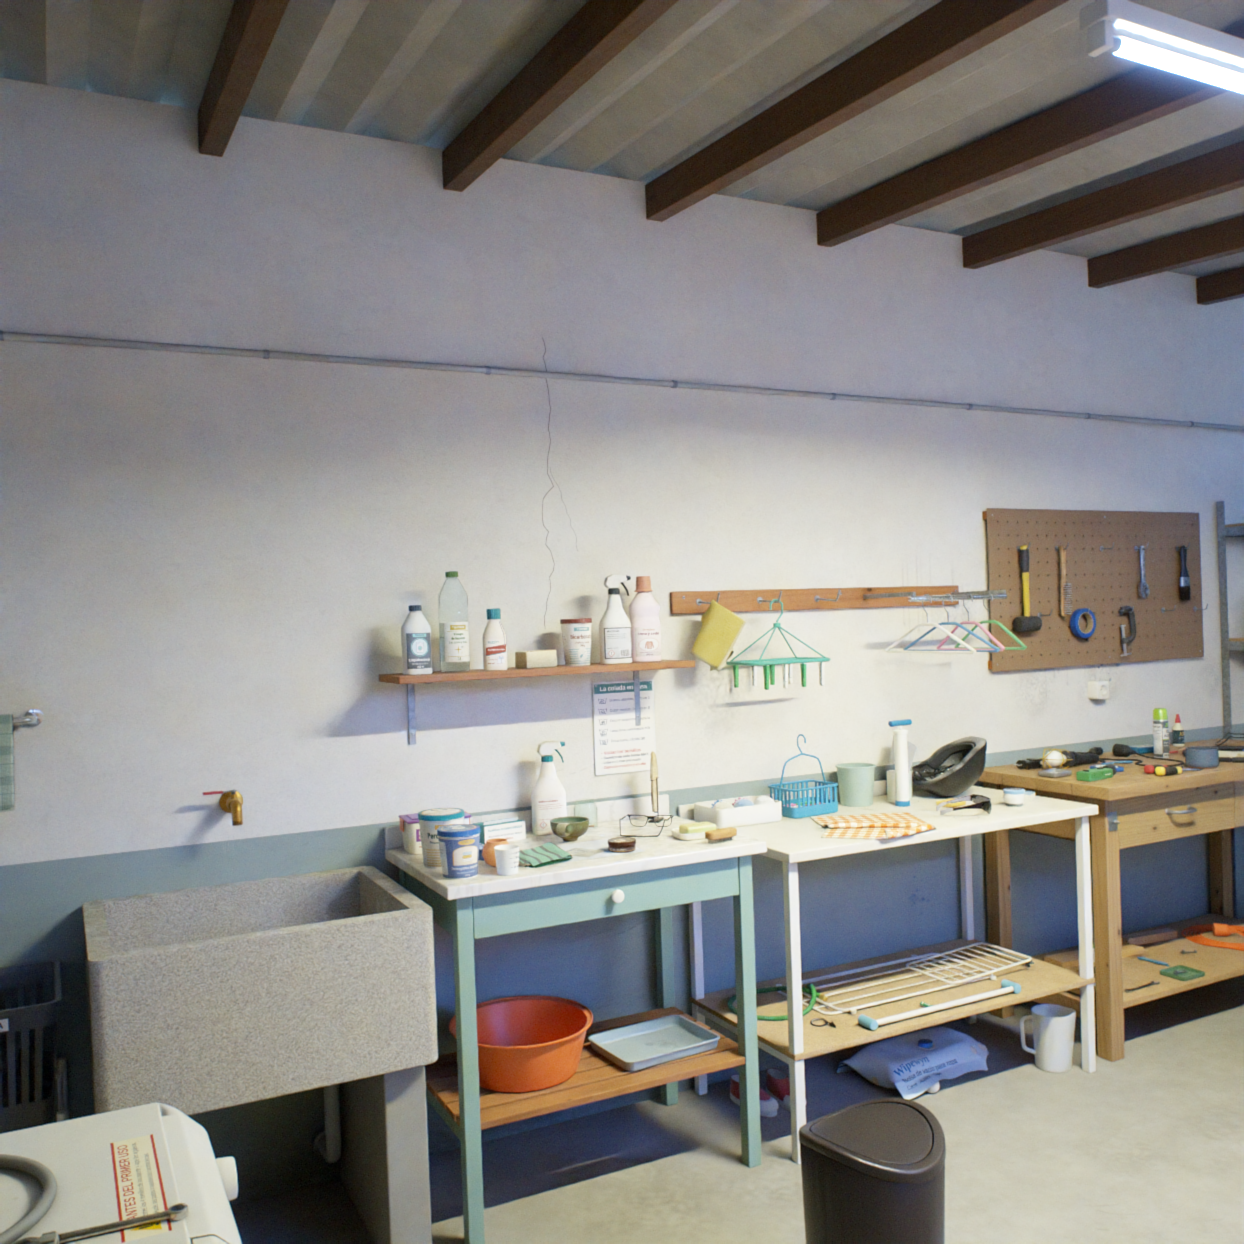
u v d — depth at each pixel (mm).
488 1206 2828
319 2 2335
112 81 2727
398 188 3107
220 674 2878
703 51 2627
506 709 3234
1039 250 4239
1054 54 2620
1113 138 3127
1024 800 3519
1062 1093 3363
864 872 3819
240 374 2909
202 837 2853
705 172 3147
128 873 2772
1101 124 2737
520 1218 2765
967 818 3357
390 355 3091
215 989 2314
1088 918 3503
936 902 3964
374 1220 2659
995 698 4105
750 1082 2982
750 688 3617
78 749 2725
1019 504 4172
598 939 3358
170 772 2820
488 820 3182
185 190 2852
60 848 2704
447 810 2845
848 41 2511
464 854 2646
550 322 3312
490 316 3226
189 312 2854
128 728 2777
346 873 2969
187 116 2856
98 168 2760
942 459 4002
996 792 3810
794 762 3692
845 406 3807
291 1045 2383
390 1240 2536
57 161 2718
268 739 2930
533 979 3261
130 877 2774
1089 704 4330
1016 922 4140
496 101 2777
